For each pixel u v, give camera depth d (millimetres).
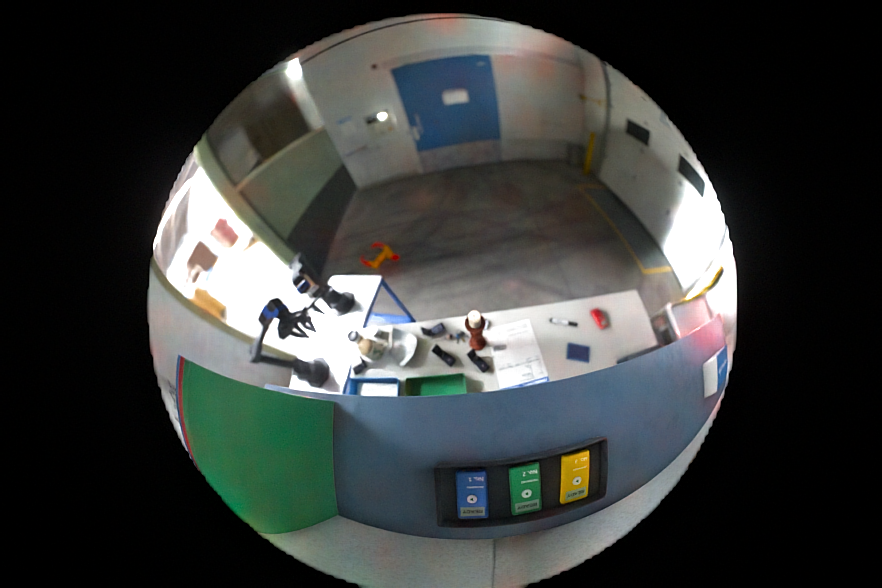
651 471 135
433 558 128
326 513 200
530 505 191
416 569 93
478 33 856
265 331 599
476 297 2001
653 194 1497
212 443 79
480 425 298
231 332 1191
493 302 1934
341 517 222
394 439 310
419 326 940
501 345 812
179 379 99
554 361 727
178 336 549
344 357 1014
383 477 273
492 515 204
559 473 218
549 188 2727
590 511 152
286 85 1065
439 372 813
